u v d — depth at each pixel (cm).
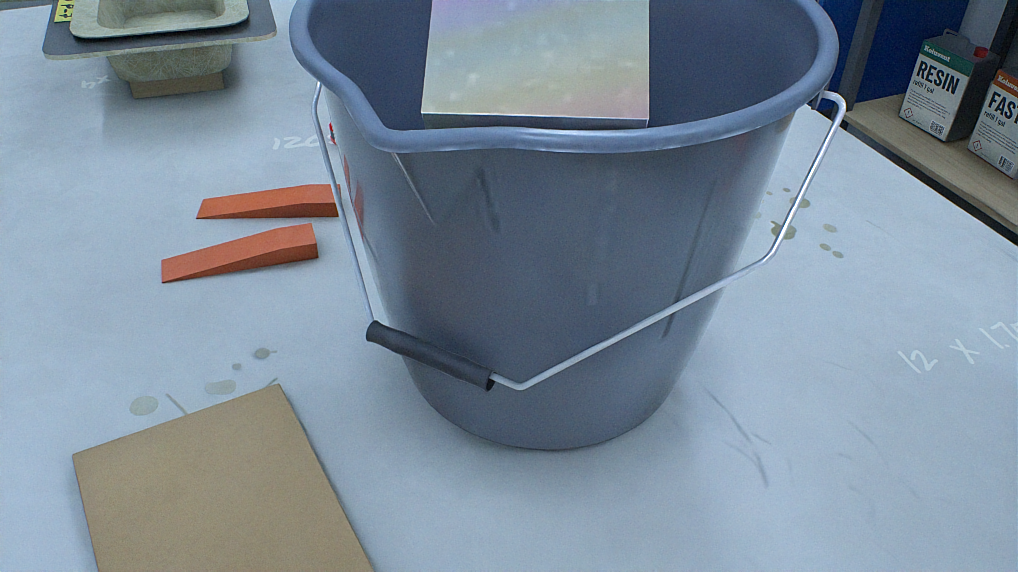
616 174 41.4
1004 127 224.7
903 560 54.1
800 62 51.1
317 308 71.5
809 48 50.0
